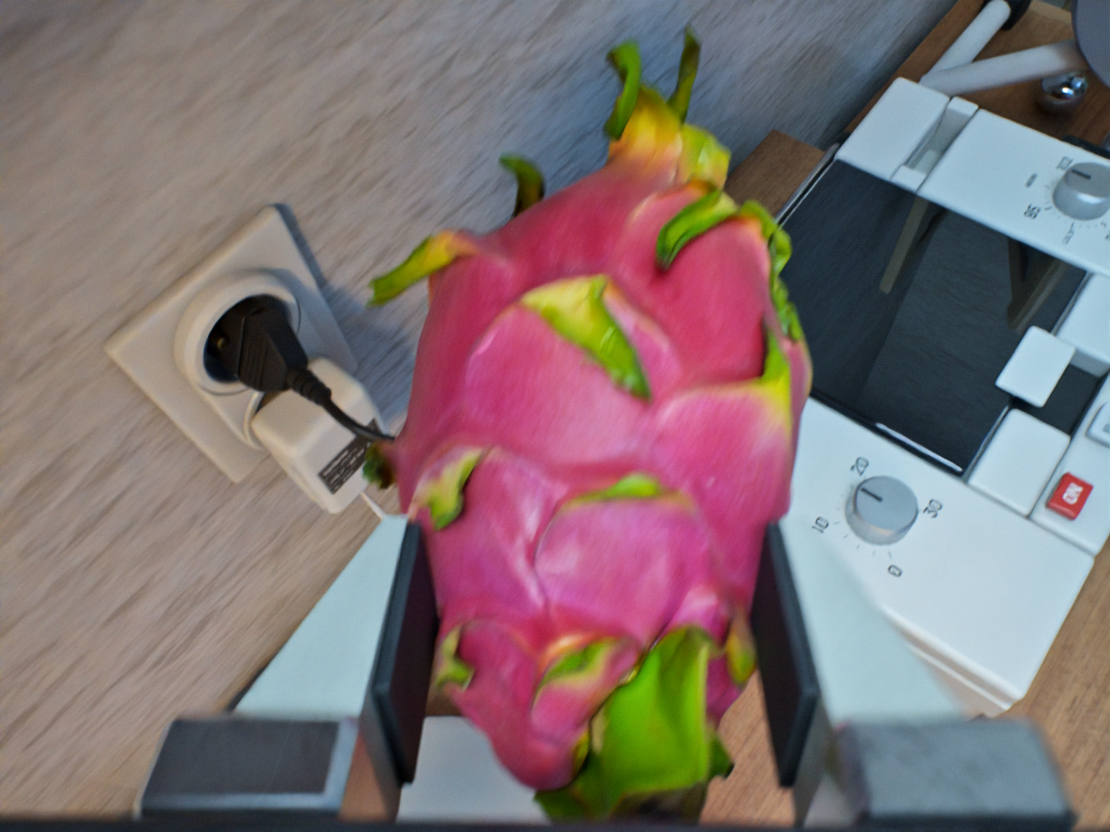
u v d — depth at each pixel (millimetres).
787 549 117
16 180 253
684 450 125
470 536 127
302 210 349
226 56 285
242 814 86
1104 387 423
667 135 164
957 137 504
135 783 490
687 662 111
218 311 319
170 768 89
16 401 293
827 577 112
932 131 520
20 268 269
